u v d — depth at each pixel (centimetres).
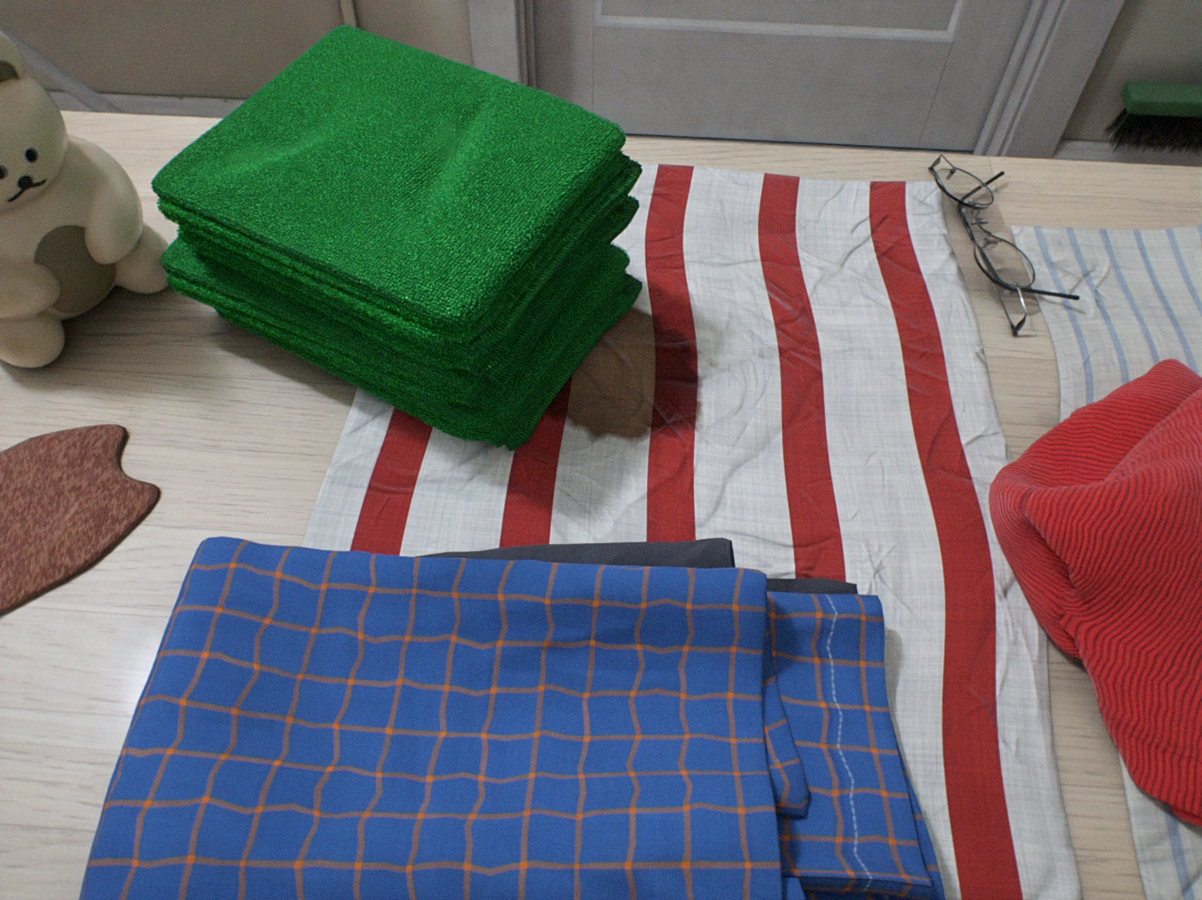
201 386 47.1
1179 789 34.8
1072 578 37.0
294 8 167.1
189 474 44.1
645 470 44.3
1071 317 50.0
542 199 40.1
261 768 32.9
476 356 40.3
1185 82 166.4
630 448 45.0
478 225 39.3
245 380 47.4
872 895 32.2
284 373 47.7
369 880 30.8
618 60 180.0
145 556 41.6
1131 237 53.5
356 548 41.8
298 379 47.4
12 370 47.7
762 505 43.2
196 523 42.6
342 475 44.0
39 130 41.5
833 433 45.6
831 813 33.5
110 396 46.7
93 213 45.9
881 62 176.5
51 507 42.5
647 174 56.4
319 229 40.0
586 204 41.5
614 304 49.1
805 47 175.2
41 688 38.1
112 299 50.5
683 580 36.4
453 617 36.9
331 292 39.8
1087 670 37.3
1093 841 35.0
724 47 176.4
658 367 47.9
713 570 36.7
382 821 32.0
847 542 42.2
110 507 42.6
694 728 35.3
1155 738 35.5
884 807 33.8
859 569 41.4
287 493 43.6
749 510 43.1
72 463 43.8
